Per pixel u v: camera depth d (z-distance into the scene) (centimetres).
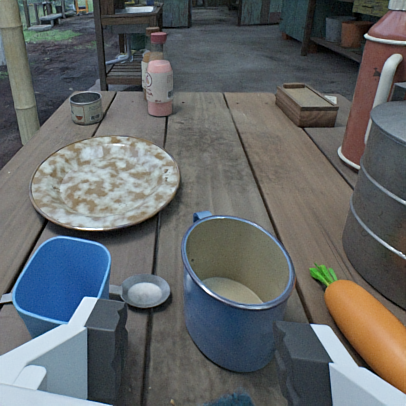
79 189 45.4
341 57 359.6
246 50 423.3
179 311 28.1
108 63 283.2
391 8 38.9
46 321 18.7
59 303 25.9
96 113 66.5
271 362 24.0
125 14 233.4
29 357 7.1
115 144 54.5
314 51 385.5
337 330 25.8
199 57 403.4
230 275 30.2
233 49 434.1
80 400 5.3
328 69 320.1
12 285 32.3
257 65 351.0
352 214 31.2
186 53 429.6
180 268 32.3
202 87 293.1
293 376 7.1
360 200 29.7
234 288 29.5
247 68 342.4
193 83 305.9
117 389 8.2
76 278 25.7
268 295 27.1
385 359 21.0
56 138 61.7
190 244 27.3
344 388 6.6
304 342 7.7
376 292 28.6
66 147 53.9
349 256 31.4
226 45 461.8
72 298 26.3
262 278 27.5
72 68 392.8
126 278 31.6
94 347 8.3
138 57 313.6
